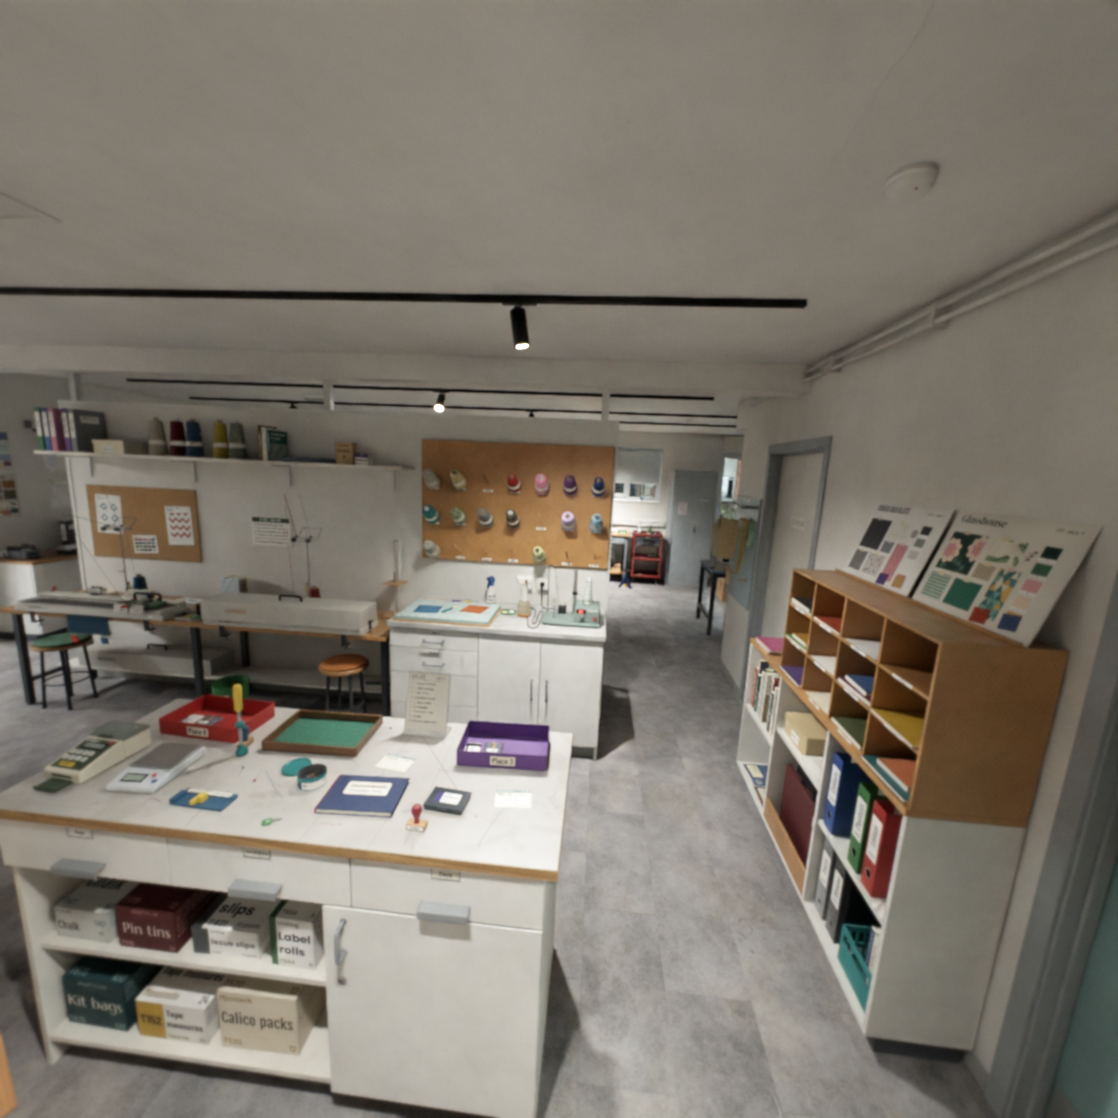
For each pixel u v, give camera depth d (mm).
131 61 927
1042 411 1441
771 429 3760
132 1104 1382
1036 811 1384
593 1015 1661
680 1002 1715
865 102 947
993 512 1598
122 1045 1429
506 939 1215
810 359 2943
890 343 2150
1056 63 842
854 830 1736
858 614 1857
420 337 2840
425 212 1433
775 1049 1586
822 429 2883
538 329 2571
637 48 850
